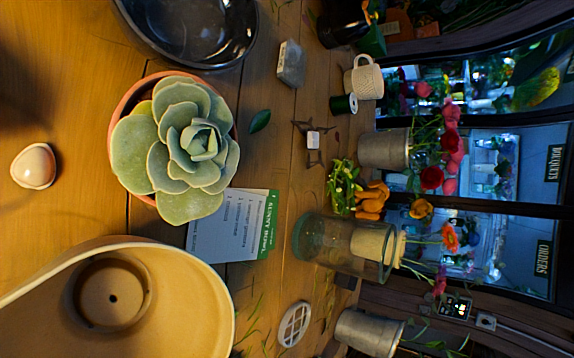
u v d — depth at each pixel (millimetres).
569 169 1155
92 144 160
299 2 374
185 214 144
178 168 129
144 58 185
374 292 2130
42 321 117
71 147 145
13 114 115
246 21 226
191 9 206
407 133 534
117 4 113
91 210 163
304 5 388
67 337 130
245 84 293
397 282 1983
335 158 524
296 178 404
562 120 1178
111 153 103
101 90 158
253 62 300
